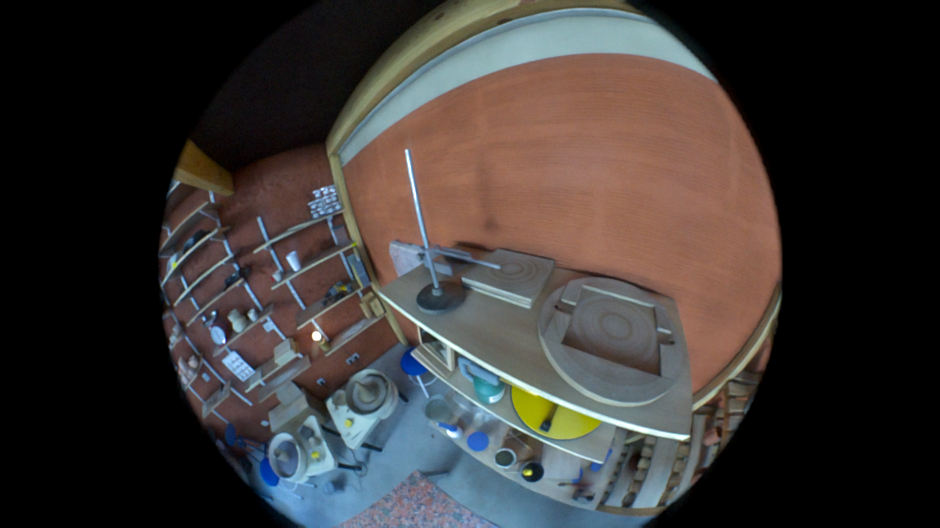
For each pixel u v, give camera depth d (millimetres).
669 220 232
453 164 523
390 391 1139
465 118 412
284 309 1074
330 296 1377
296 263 995
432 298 388
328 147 1004
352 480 686
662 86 100
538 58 217
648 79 111
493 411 415
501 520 468
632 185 261
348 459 870
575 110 253
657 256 280
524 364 246
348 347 1667
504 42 220
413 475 531
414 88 437
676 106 106
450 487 769
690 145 129
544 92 265
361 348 1809
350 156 961
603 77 171
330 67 280
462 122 425
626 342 224
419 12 159
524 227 486
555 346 248
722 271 157
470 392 478
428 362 588
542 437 323
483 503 628
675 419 89
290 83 232
